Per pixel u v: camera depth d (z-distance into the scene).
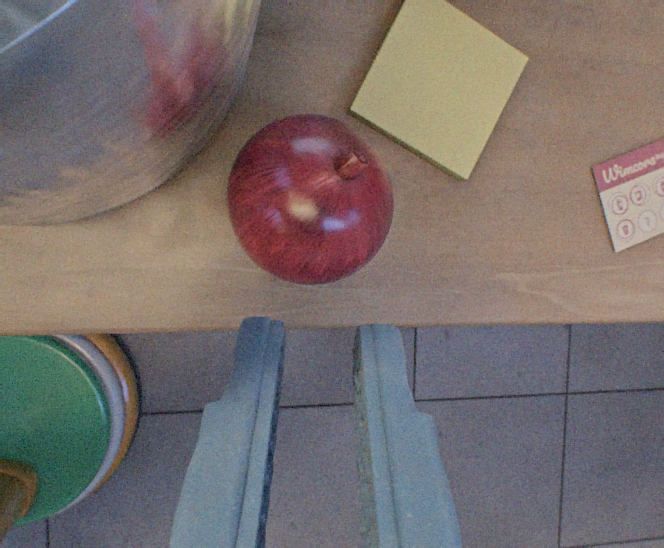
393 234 0.314
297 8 0.292
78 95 0.102
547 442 1.377
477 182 0.321
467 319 0.327
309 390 1.245
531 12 0.318
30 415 0.963
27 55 0.077
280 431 1.241
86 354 1.011
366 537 0.103
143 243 0.288
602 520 1.429
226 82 0.213
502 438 1.351
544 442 1.375
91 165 0.156
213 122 0.253
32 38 0.074
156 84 0.130
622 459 1.425
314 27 0.295
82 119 0.115
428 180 0.315
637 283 0.348
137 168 0.202
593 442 1.403
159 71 0.124
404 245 0.316
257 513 0.093
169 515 1.208
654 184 0.341
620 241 0.340
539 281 0.334
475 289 0.327
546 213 0.331
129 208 0.285
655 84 0.338
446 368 1.306
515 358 1.339
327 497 1.276
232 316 0.300
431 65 0.299
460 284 0.324
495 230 0.326
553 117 0.327
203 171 0.290
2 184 0.131
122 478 1.182
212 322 0.298
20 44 0.073
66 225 0.280
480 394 1.329
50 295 0.281
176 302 0.294
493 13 0.314
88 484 0.999
